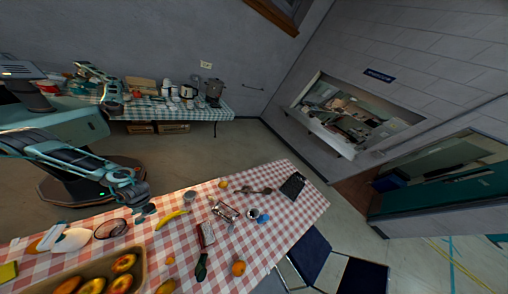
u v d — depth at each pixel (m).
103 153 1.459
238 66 2.146
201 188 0.930
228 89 2.436
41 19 1.046
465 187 1.652
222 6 1.463
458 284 1.892
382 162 1.882
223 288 0.606
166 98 1.649
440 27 1.356
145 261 0.547
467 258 2.421
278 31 1.971
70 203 0.918
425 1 1.396
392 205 2.135
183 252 0.648
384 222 1.984
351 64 1.957
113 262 0.546
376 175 3.774
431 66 1.437
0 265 0.455
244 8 1.564
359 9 1.790
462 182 1.764
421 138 1.576
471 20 1.230
